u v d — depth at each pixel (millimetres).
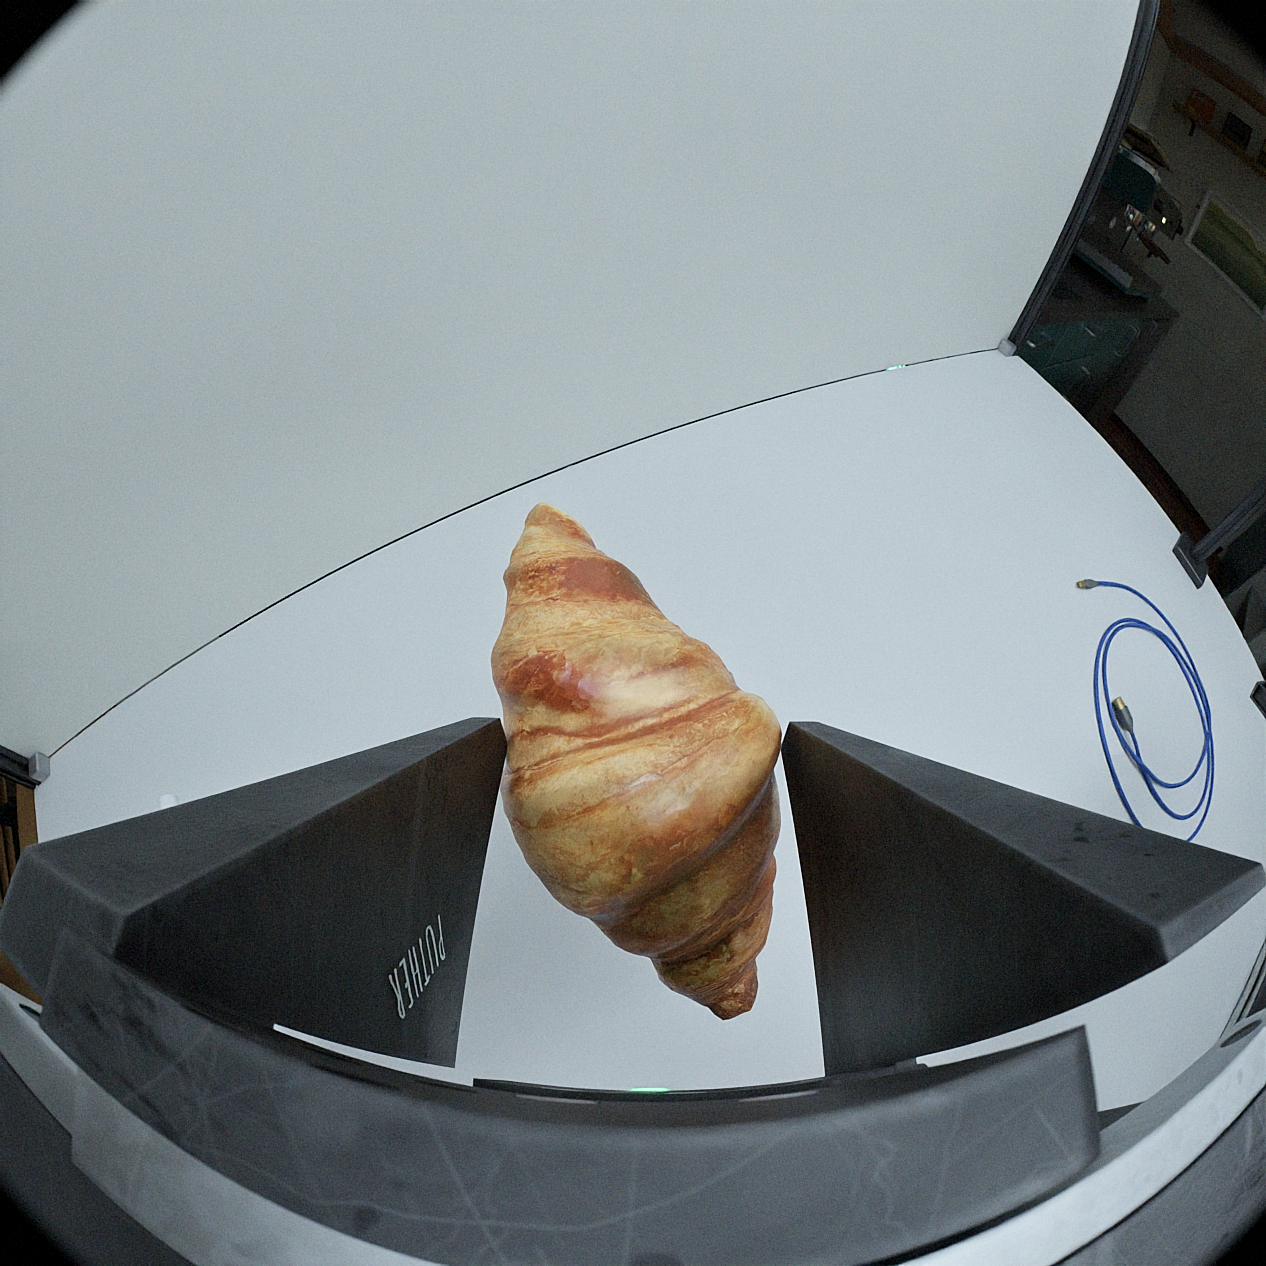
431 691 292
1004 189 280
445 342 239
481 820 96
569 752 102
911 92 180
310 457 246
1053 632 332
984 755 287
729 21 125
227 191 107
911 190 264
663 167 202
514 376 283
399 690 291
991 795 50
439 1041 62
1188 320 1311
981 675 313
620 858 92
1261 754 283
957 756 287
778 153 213
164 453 180
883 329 406
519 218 197
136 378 141
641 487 367
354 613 312
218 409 186
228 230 122
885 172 244
